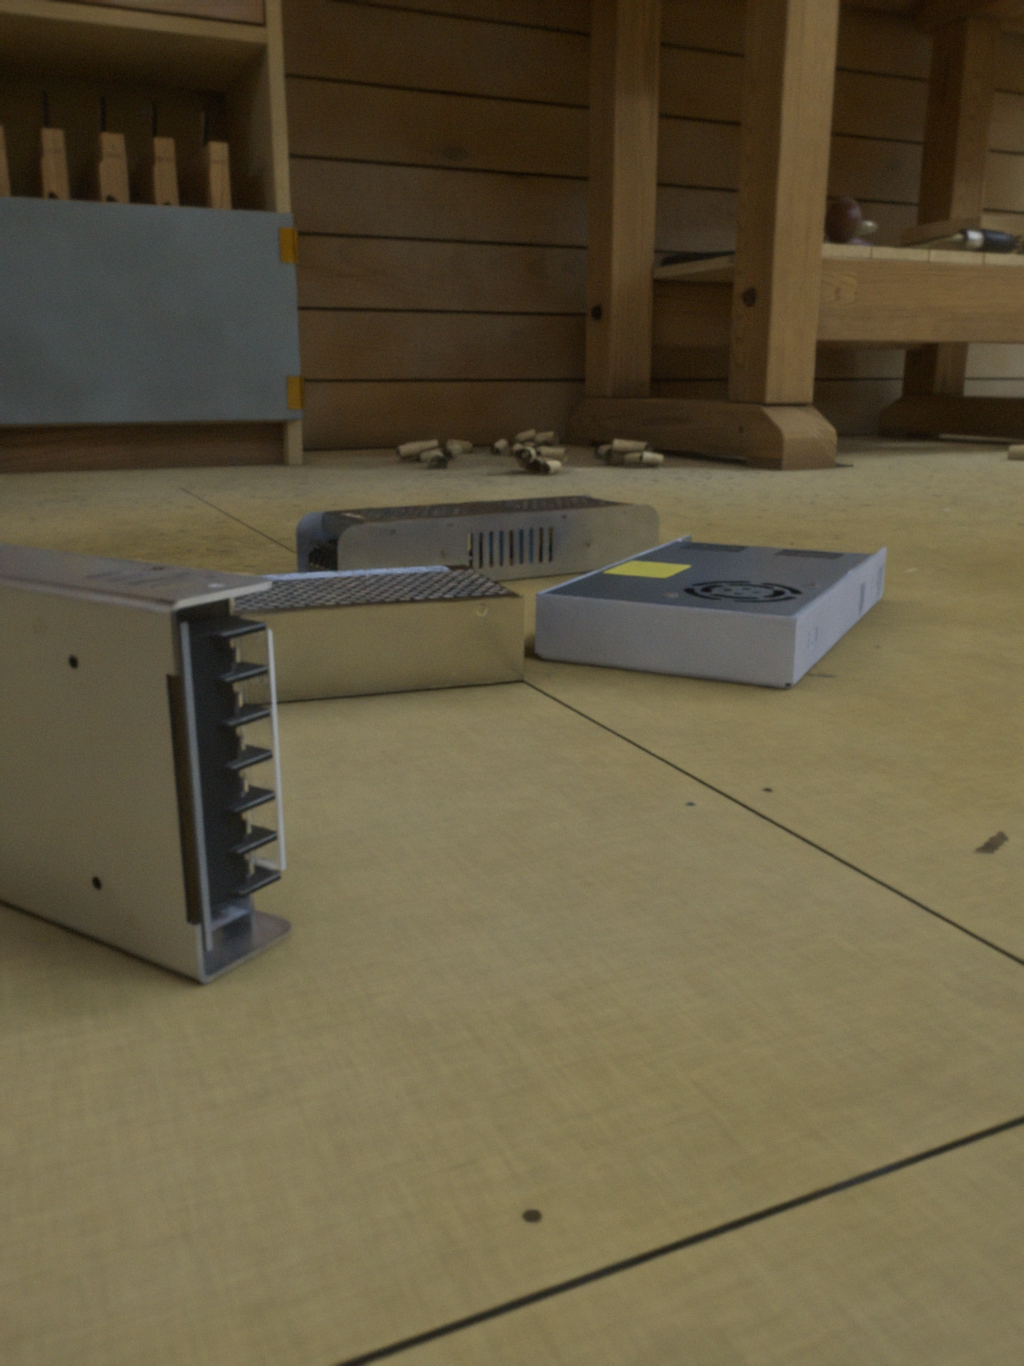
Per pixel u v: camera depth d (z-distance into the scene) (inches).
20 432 57.56
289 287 59.52
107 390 57.05
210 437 61.49
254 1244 6.52
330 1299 6.13
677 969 9.53
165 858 9.10
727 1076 8.07
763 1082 8.01
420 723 16.25
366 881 11.19
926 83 87.55
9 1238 6.56
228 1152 7.29
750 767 14.43
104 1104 7.77
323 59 69.14
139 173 63.33
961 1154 7.27
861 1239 6.55
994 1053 8.35
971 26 79.65
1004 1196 6.89
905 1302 6.11
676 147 80.17
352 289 73.17
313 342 72.95
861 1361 5.74
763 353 59.67
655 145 71.93
